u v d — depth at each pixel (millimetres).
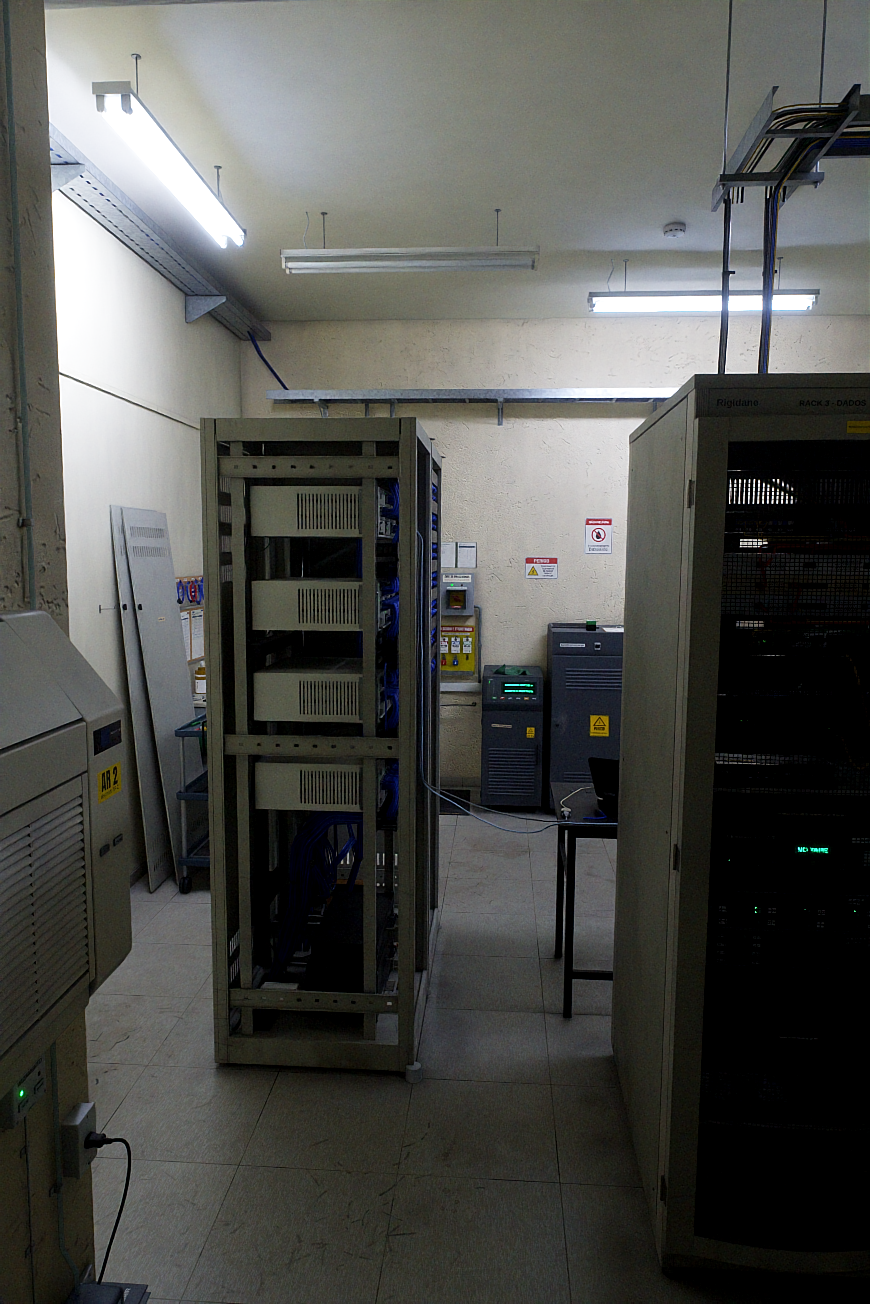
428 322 6146
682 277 5168
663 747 2127
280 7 2634
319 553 3865
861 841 1953
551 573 6280
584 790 3616
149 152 3122
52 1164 1721
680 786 1929
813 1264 1966
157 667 4519
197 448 5400
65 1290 1781
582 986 3503
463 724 6450
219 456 2703
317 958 2985
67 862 1299
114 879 1453
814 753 1840
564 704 5646
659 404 6101
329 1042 2891
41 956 1234
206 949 3804
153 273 4685
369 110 3243
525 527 6259
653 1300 2031
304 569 3878
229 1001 2912
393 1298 2031
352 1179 2415
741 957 1990
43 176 1632
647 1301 2028
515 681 5736
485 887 4534
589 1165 2478
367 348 6194
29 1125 1633
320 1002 2890
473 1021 3235
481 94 3124
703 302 4821
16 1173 1591
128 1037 3111
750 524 1893
